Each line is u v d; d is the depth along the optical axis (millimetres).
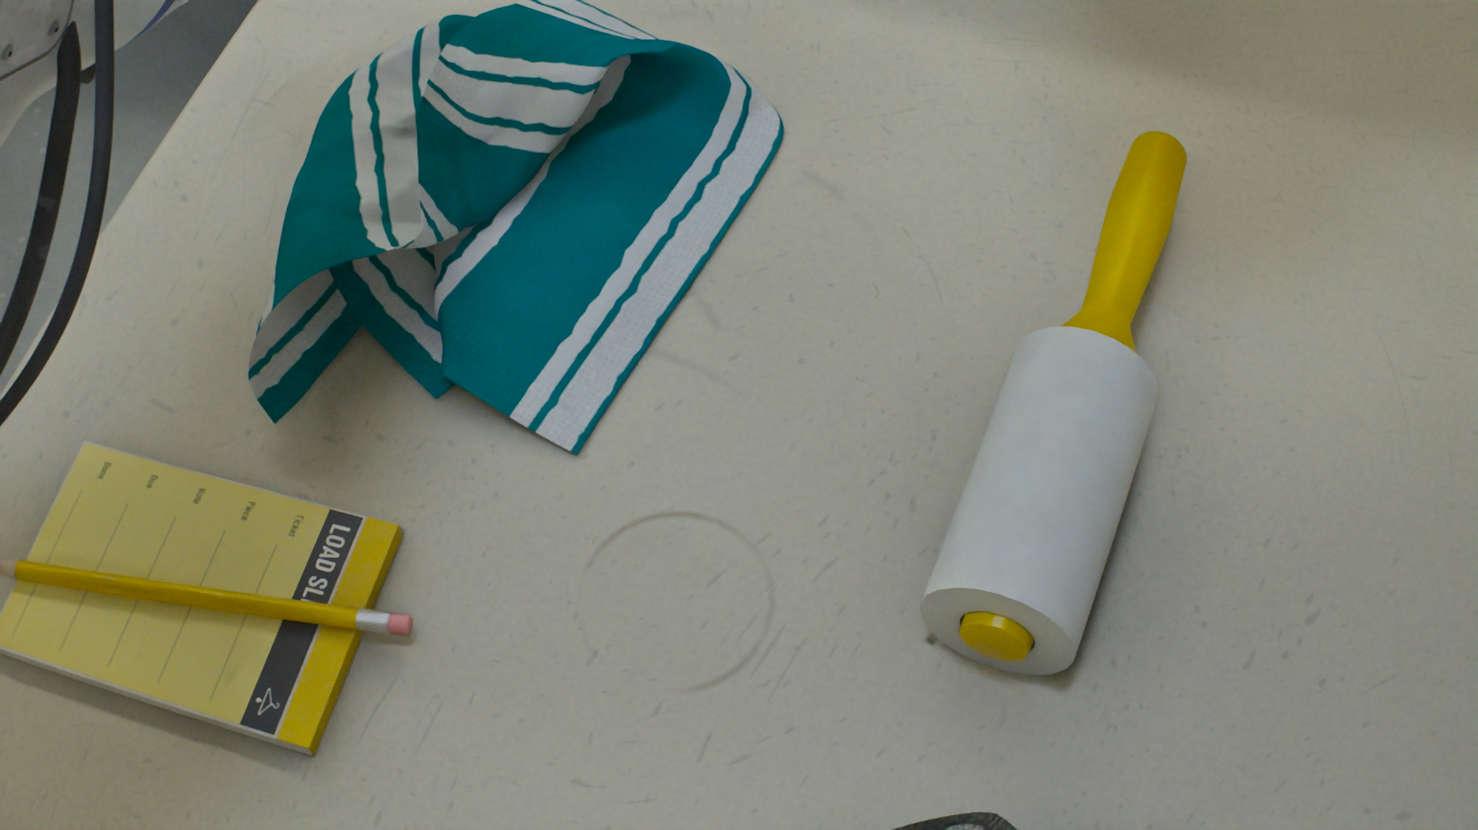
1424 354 632
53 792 552
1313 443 613
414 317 647
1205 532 595
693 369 635
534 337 637
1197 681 566
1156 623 578
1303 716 559
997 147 686
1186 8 726
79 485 605
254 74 718
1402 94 699
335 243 609
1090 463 555
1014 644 543
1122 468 564
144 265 667
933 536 597
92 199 357
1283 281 650
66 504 601
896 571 591
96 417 630
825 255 660
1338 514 597
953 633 562
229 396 633
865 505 604
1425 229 662
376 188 654
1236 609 580
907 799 548
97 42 346
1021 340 596
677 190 675
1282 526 596
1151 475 608
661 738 561
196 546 591
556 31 684
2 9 316
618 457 616
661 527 601
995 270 655
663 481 611
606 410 626
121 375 640
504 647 579
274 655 569
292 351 635
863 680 570
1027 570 533
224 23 1929
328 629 574
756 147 686
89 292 661
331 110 672
